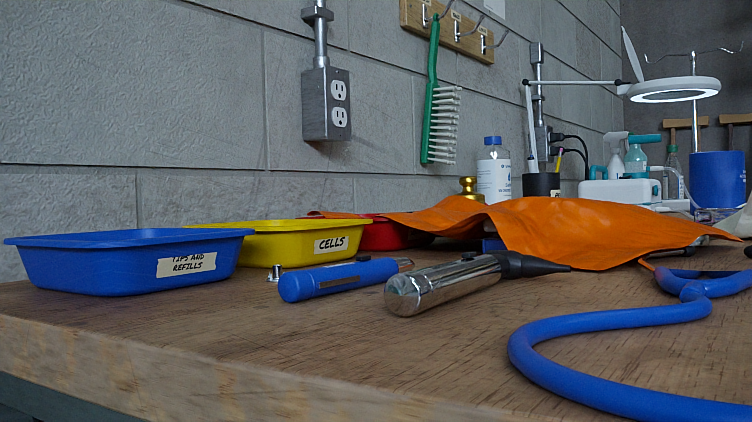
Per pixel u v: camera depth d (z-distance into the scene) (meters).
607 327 0.257
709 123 2.626
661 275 0.354
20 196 0.532
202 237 0.424
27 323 0.325
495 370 0.208
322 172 0.909
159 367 0.257
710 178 1.233
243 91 0.767
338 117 0.853
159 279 0.409
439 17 1.122
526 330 0.231
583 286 0.384
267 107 0.806
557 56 1.927
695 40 2.641
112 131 0.611
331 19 0.875
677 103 2.697
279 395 0.217
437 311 0.318
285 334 0.274
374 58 1.026
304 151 0.868
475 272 0.361
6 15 0.520
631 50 1.430
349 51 0.970
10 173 0.528
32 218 0.541
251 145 0.779
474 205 0.887
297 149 0.855
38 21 0.545
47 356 0.313
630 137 1.294
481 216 0.556
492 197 1.237
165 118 0.667
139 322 0.310
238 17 0.765
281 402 0.217
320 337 0.267
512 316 0.299
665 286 0.340
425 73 1.176
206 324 0.301
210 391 0.239
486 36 1.395
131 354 0.268
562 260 0.488
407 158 1.114
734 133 2.572
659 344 0.233
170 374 0.253
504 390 0.186
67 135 0.570
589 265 0.452
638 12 2.772
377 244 0.672
